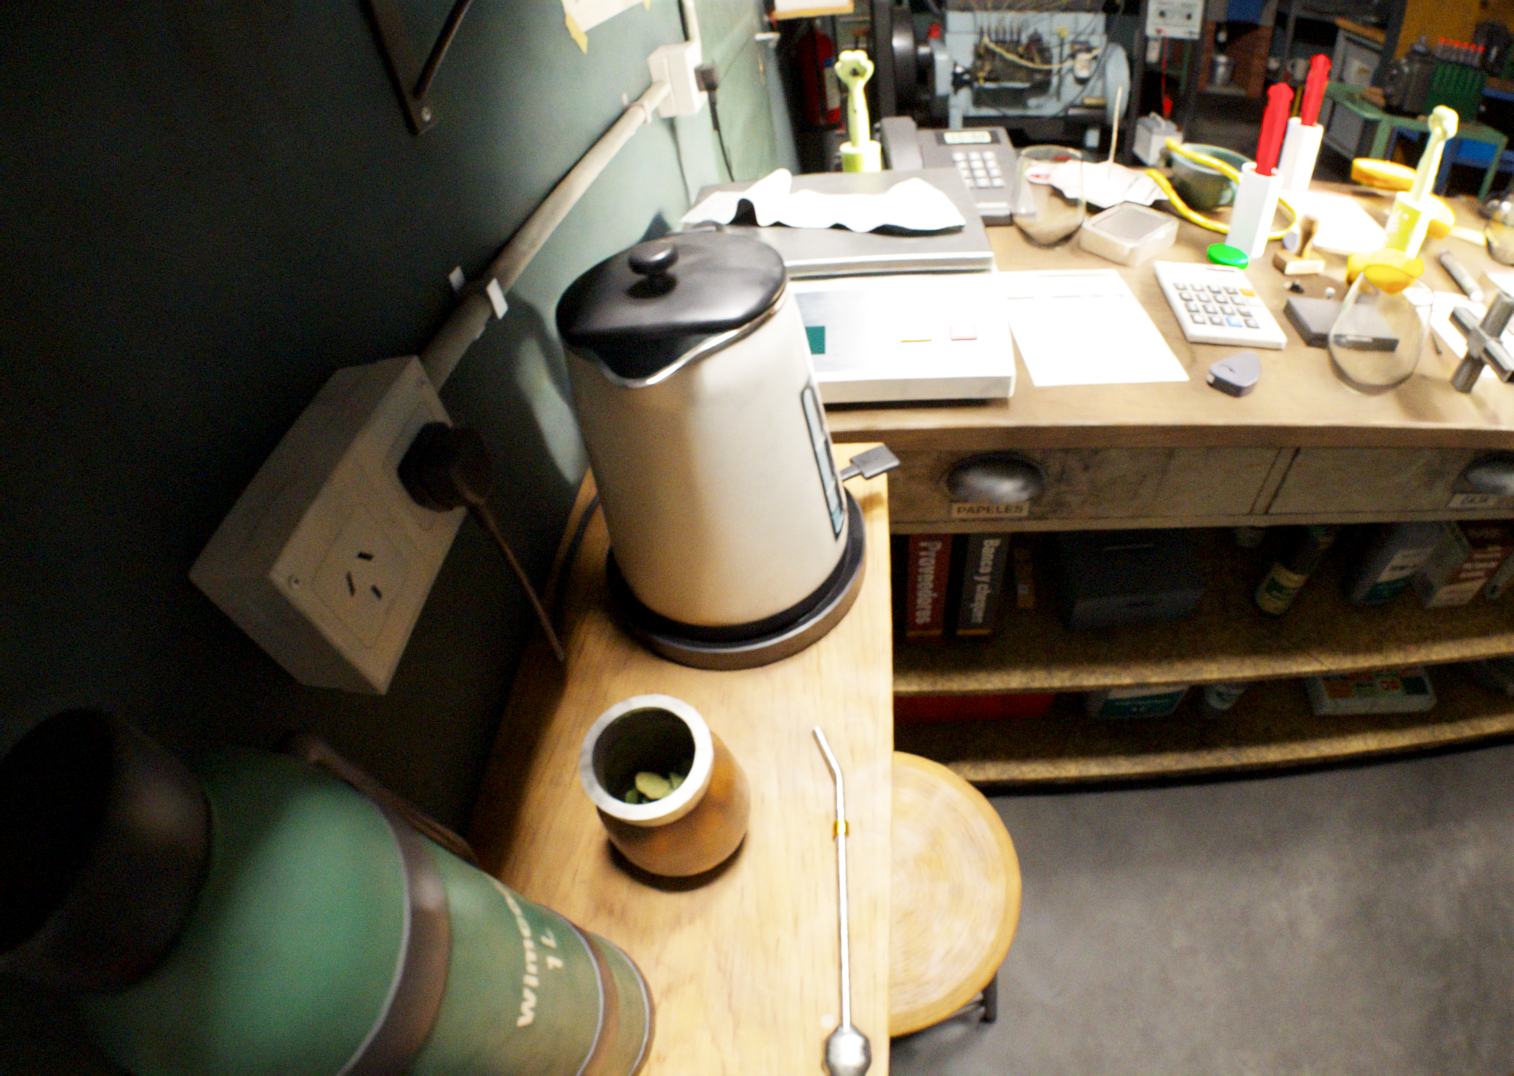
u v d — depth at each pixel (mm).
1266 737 1115
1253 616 926
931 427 566
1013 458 609
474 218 400
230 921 105
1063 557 958
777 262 329
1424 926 899
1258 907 1014
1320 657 859
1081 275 703
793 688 419
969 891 608
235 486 231
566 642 463
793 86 2402
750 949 318
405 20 307
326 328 280
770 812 367
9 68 120
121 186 168
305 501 222
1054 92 2959
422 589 286
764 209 649
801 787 375
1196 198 778
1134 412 545
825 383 567
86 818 86
